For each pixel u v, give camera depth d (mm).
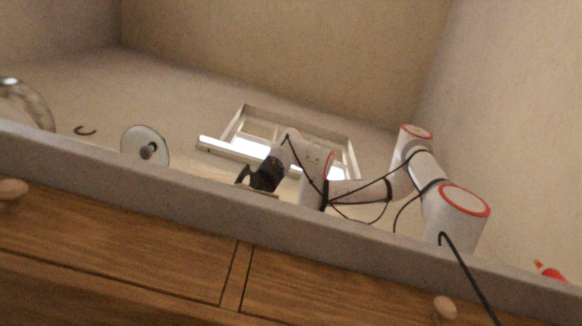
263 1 3796
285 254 468
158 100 2779
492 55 2789
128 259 375
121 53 3625
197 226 462
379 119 4301
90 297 335
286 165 880
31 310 381
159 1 3805
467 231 627
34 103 761
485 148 2638
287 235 465
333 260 480
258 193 481
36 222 379
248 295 385
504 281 492
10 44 2444
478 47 3037
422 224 2310
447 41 3719
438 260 479
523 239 2060
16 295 336
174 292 358
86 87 2556
